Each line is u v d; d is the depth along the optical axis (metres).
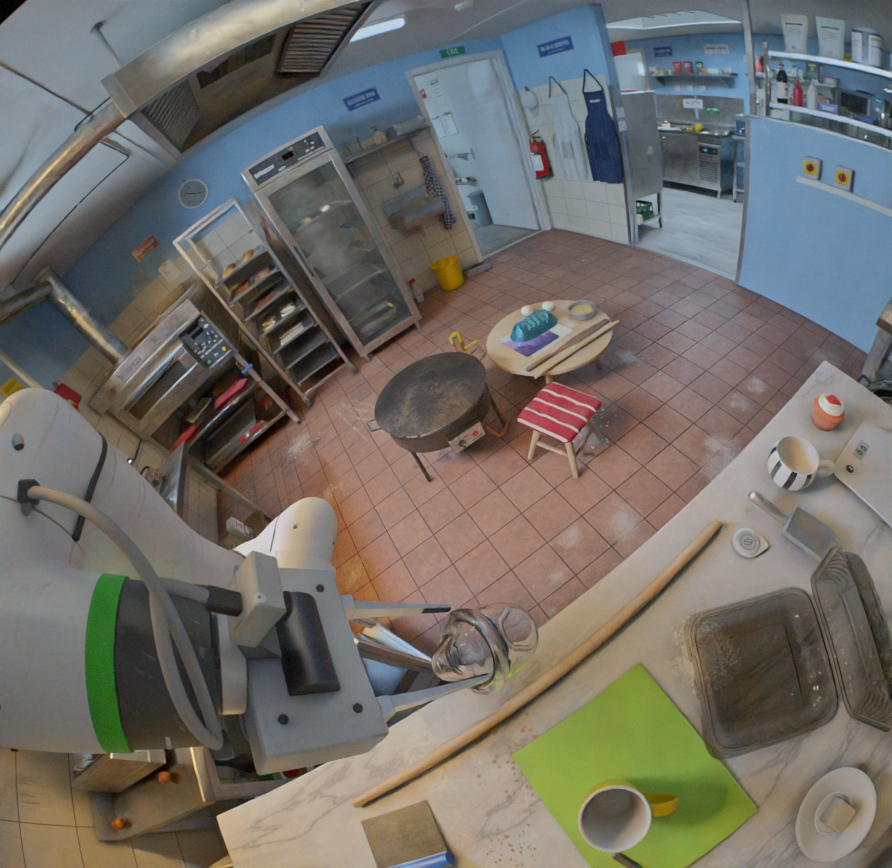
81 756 0.566
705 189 3.241
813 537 0.475
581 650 0.518
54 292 1.079
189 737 0.133
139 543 0.208
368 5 0.372
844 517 0.468
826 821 0.249
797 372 1.577
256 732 0.153
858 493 0.459
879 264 1.030
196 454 2.720
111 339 1.527
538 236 3.339
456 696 0.558
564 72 1.631
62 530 0.130
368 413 2.491
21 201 0.313
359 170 2.173
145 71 0.226
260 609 0.144
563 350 1.757
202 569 0.287
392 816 0.472
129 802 0.615
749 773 0.355
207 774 0.651
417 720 0.554
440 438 1.658
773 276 1.772
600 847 0.303
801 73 1.112
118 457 0.197
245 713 0.177
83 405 1.515
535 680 0.525
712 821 0.336
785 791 0.317
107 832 0.527
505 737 0.502
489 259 3.308
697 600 0.512
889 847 0.169
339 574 1.863
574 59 1.466
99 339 1.455
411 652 1.374
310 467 2.404
